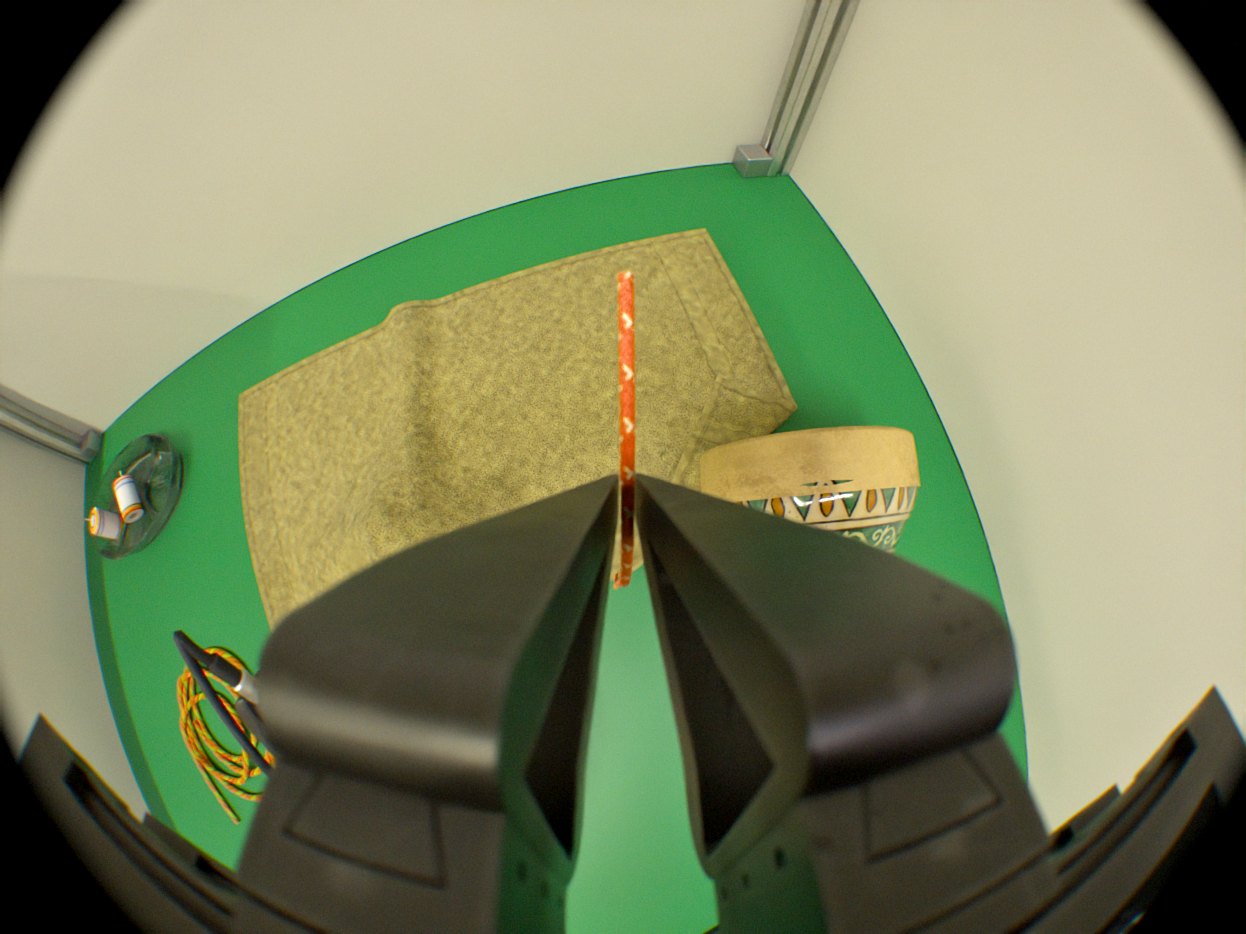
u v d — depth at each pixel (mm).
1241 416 76
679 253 469
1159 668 155
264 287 403
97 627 287
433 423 399
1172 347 135
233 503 370
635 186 501
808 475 244
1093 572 252
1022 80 155
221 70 140
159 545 344
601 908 287
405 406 387
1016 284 276
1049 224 213
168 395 397
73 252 139
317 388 406
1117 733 190
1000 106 193
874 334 463
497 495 385
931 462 425
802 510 245
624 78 354
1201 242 75
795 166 505
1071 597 282
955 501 415
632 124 422
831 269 484
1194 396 123
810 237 496
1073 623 278
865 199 418
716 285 460
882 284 456
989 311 320
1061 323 242
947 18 174
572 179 481
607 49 312
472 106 329
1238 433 81
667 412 417
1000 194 247
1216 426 104
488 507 377
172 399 396
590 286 451
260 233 332
